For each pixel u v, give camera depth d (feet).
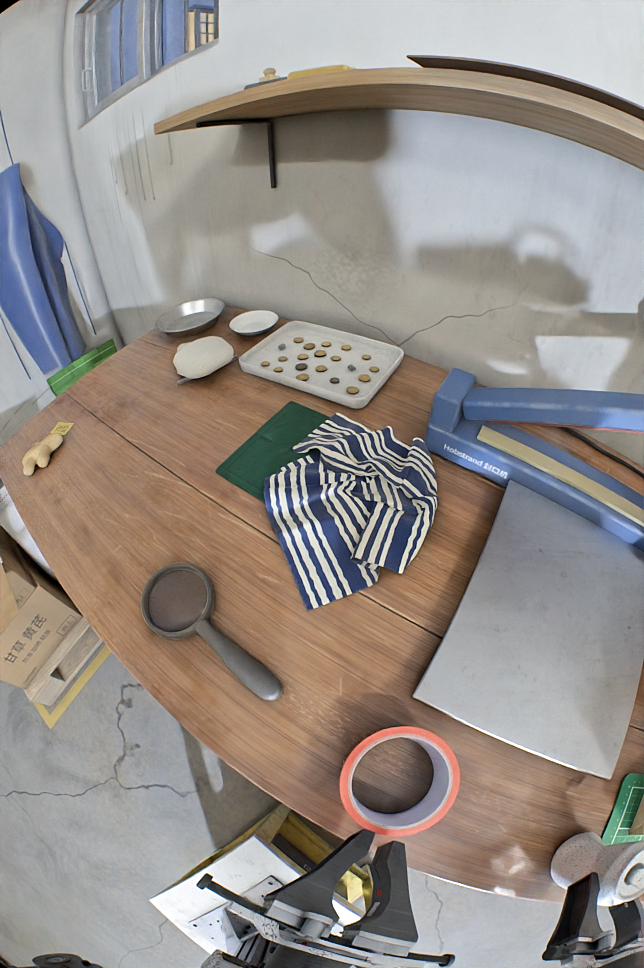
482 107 0.705
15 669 2.448
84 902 1.220
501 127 0.887
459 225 1.382
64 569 1.192
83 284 3.282
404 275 1.756
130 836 2.086
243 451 1.574
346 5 0.545
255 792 2.629
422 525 1.252
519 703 0.842
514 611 1.026
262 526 1.340
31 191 1.931
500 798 0.723
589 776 0.703
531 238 1.226
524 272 1.369
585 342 1.407
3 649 2.280
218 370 1.996
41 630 2.732
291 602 1.156
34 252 2.308
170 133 1.578
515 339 1.649
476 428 1.433
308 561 1.244
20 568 2.544
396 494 1.391
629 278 1.045
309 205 1.699
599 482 1.253
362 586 1.185
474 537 1.301
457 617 1.027
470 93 0.565
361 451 1.481
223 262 2.360
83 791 2.308
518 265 1.362
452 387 1.339
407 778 0.798
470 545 1.280
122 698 3.117
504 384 1.874
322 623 1.112
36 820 1.829
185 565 1.185
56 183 2.132
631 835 0.484
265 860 1.289
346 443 1.422
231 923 0.866
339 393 1.814
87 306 3.501
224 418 1.723
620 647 0.899
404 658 1.035
